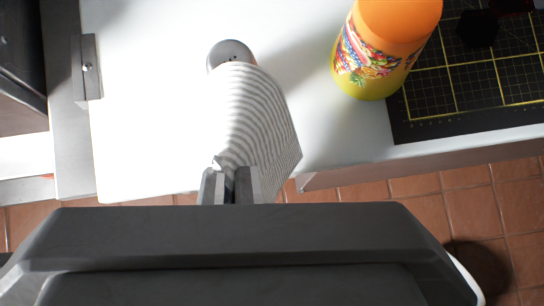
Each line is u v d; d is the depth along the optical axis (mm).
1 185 1202
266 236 109
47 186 1207
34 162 903
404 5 353
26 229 1357
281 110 239
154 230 110
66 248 103
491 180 1446
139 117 459
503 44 487
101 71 465
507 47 487
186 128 460
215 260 102
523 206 1436
